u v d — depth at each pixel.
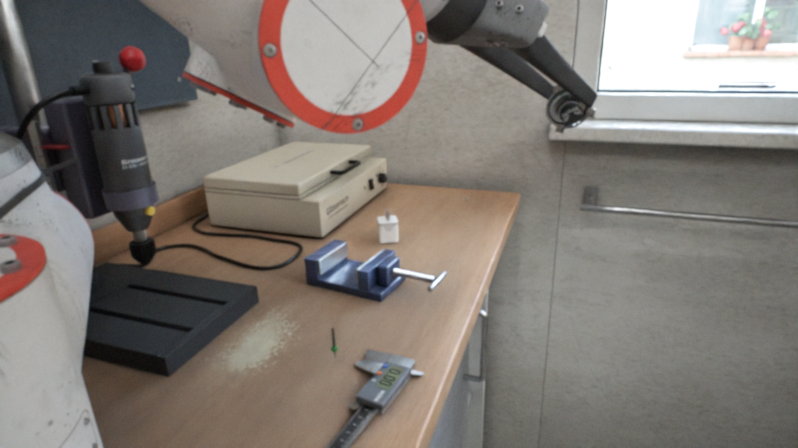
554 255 1.108
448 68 1.051
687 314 1.051
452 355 0.532
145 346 0.523
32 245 0.239
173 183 0.931
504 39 0.375
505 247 1.141
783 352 1.011
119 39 0.761
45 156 0.531
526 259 1.133
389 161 1.169
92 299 0.622
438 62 1.054
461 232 0.857
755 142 0.856
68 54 0.688
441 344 0.551
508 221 0.901
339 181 0.924
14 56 0.534
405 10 0.226
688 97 0.941
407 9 0.226
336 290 0.671
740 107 0.919
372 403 0.450
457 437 0.839
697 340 1.062
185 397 0.481
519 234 1.119
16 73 0.539
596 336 1.138
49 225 0.324
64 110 0.512
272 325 0.598
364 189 0.987
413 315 0.610
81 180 0.537
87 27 0.711
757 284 0.986
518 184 1.082
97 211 0.556
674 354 1.090
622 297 1.087
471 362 1.220
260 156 1.013
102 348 0.534
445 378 0.499
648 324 1.087
